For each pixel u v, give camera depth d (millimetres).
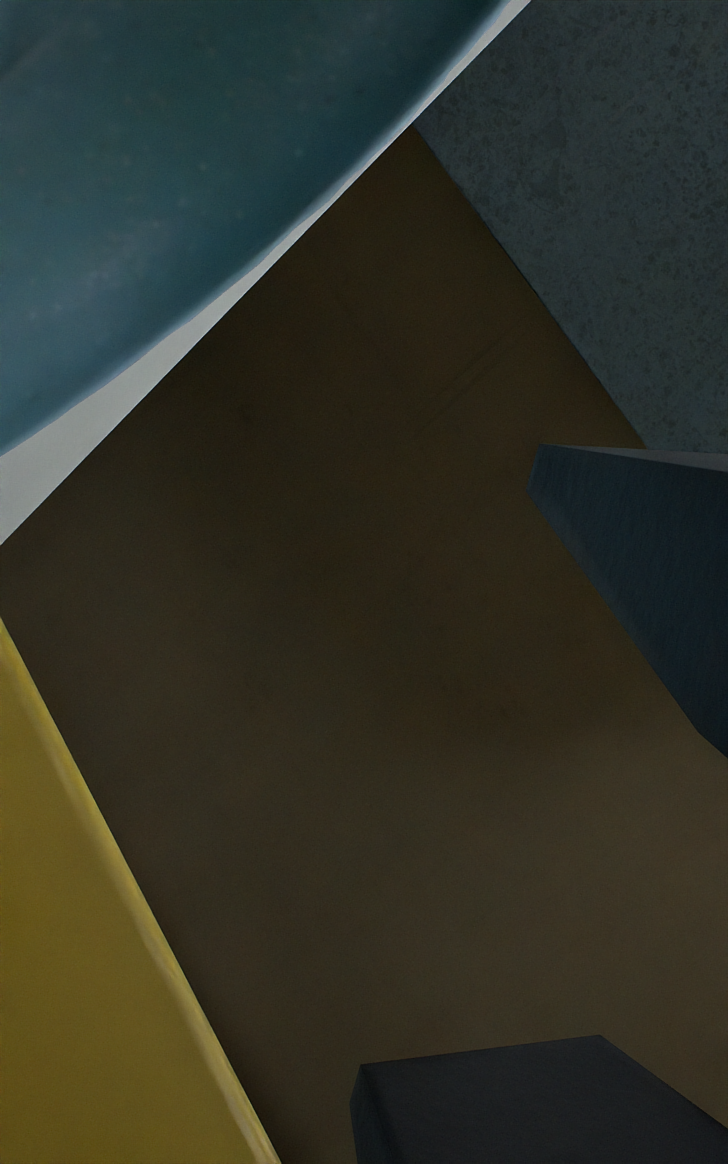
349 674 2008
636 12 1425
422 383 1926
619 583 63
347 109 207
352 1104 78
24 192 210
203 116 208
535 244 1485
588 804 1910
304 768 2047
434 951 2009
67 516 2136
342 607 2000
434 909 2002
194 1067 598
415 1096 77
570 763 1912
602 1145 77
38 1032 596
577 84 1453
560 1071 81
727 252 1420
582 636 1888
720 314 1429
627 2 1427
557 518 69
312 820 2052
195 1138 595
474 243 1881
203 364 2033
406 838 2005
